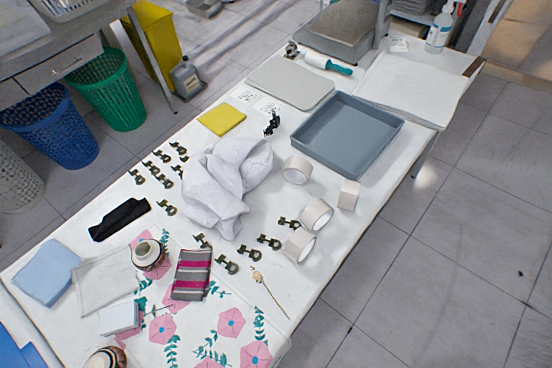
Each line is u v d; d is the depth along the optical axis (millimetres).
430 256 1747
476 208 1885
